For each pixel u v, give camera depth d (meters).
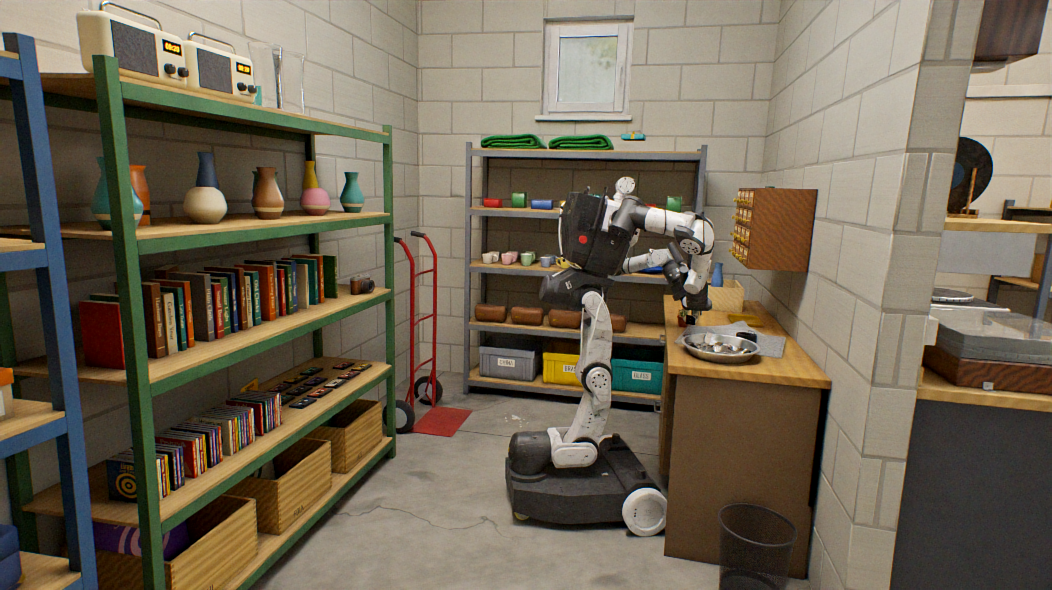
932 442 1.753
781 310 2.943
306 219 2.233
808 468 2.160
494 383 3.981
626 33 3.869
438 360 4.510
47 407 1.352
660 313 4.072
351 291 2.734
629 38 3.891
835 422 2.033
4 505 1.663
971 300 2.219
